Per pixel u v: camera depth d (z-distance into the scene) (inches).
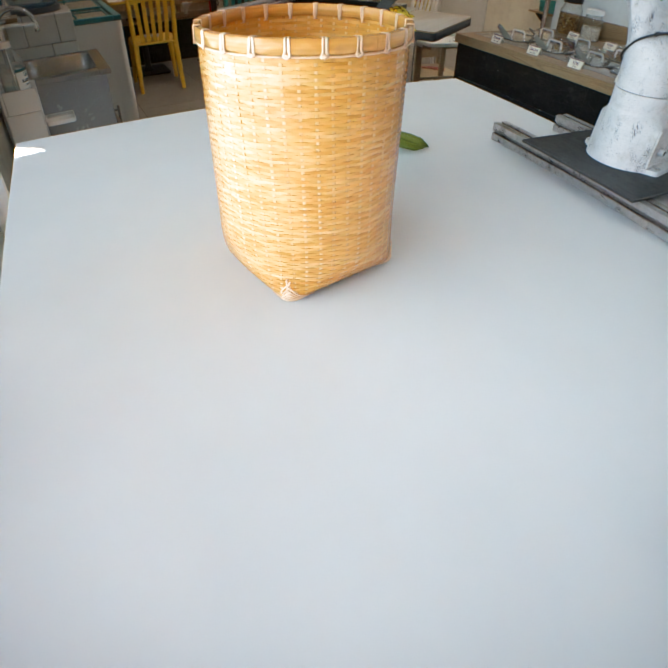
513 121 49.08
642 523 17.09
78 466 18.68
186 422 20.48
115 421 20.39
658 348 24.16
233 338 24.32
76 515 17.13
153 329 24.71
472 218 33.50
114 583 15.39
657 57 31.48
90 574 15.56
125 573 15.66
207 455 19.31
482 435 20.19
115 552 16.19
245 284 27.55
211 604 15.05
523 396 21.76
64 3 132.00
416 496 18.11
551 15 192.81
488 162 40.79
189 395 21.57
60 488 17.92
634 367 23.13
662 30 31.65
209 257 29.50
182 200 34.88
